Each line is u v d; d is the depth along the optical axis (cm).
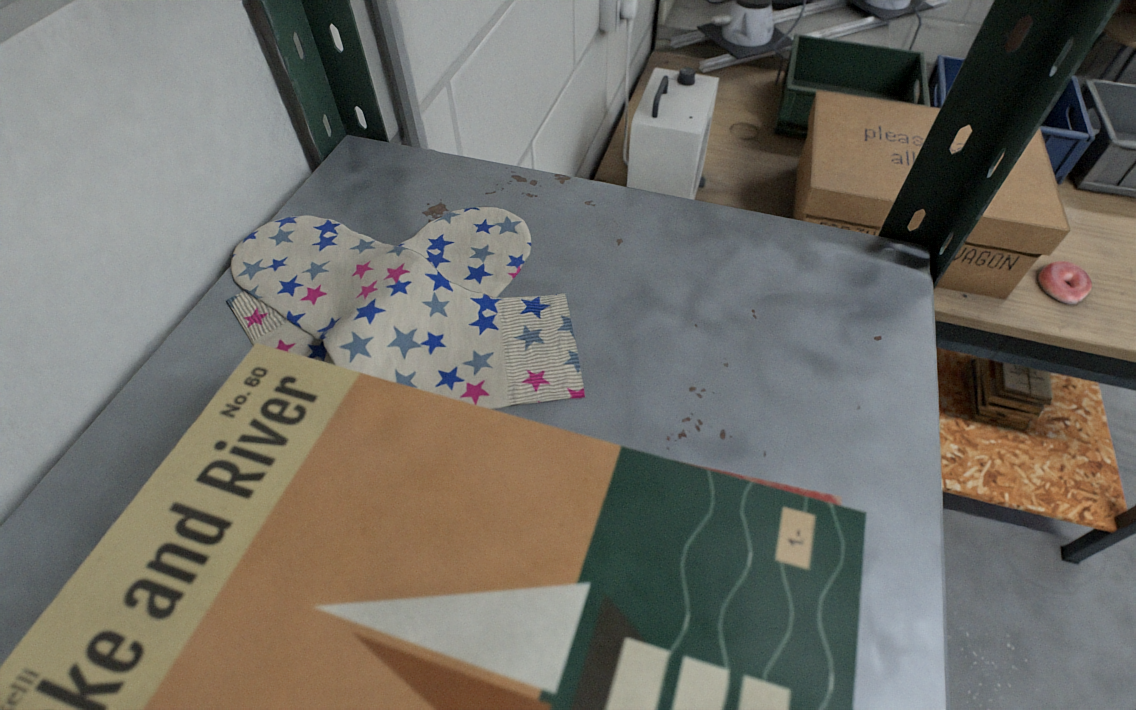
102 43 30.7
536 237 41.1
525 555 22.9
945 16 311.5
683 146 107.5
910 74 147.2
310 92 43.5
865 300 38.0
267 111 42.5
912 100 140.9
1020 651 156.9
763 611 21.7
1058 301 113.3
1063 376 181.4
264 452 25.3
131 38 32.1
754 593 22.1
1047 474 162.4
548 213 42.6
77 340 33.0
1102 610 162.8
